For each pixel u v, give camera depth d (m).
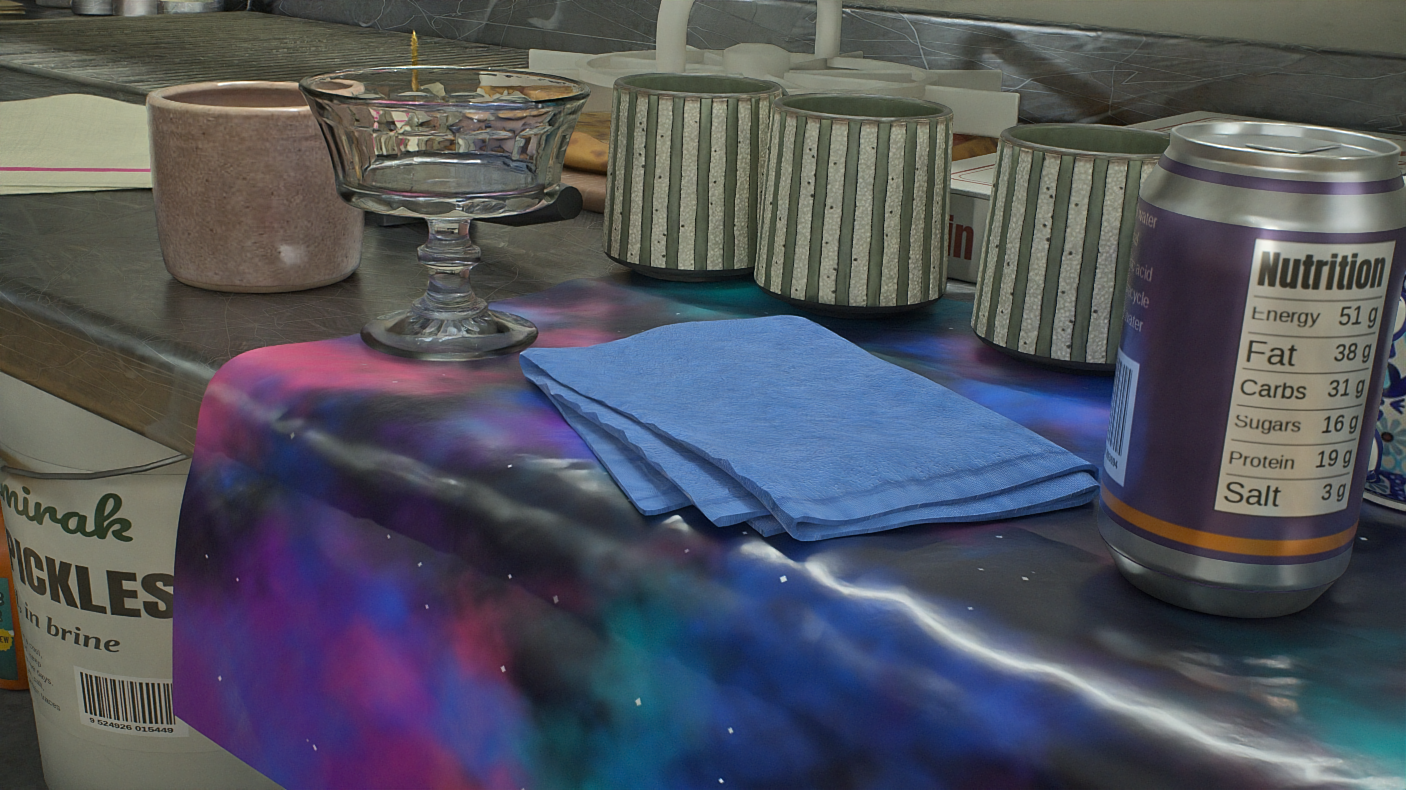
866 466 0.463
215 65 1.256
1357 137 0.408
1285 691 0.369
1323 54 1.004
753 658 0.422
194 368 0.595
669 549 0.446
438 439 0.513
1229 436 0.390
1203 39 1.053
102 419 0.948
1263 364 0.382
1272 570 0.399
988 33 1.154
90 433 0.953
